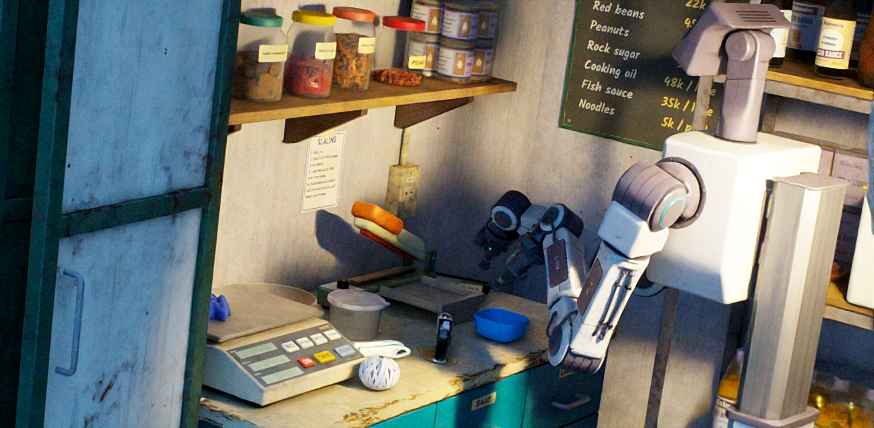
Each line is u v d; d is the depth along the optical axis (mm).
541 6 4500
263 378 3191
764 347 3275
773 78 3823
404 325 3795
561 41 4543
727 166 3196
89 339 2800
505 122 4485
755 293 3296
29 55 2702
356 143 3990
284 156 3790
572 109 4536
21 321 2807
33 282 2660
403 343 3672
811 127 4212
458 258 4450
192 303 3018
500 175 4524
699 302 4420
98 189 2741
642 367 4526
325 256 3991
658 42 4386
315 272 3974
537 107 4596
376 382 3337
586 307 3279
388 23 3787
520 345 3758
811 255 3229
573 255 3497
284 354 3287
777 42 3862
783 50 3877
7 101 2679
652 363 4510
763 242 3284
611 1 4442
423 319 3855
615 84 4462
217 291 3485
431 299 3861
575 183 4569
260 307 3417
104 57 2687
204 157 2957
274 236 3824
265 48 3386
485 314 3820
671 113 4389
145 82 2788
